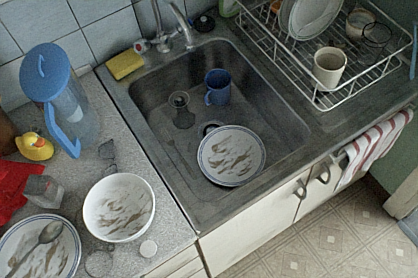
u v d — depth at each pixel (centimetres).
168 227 93.1
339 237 173.8
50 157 104.1
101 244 92.0
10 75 104.1
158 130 125.5
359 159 117.2
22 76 86.0
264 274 167.8
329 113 106.9
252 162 117.0
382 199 178.4
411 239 171.4
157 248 90.8
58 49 89.6
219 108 128.3
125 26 113.3
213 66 130.7
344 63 102.1
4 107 110.1
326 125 105.1
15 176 101.8
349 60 115.4
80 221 95.0
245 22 125.1
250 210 116.2
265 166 117.3
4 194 97.4
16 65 102.9
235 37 121.4
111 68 114.1
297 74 113.9
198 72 128.9
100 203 94.5
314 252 171.2
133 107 110.6
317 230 175.8
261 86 116.4
